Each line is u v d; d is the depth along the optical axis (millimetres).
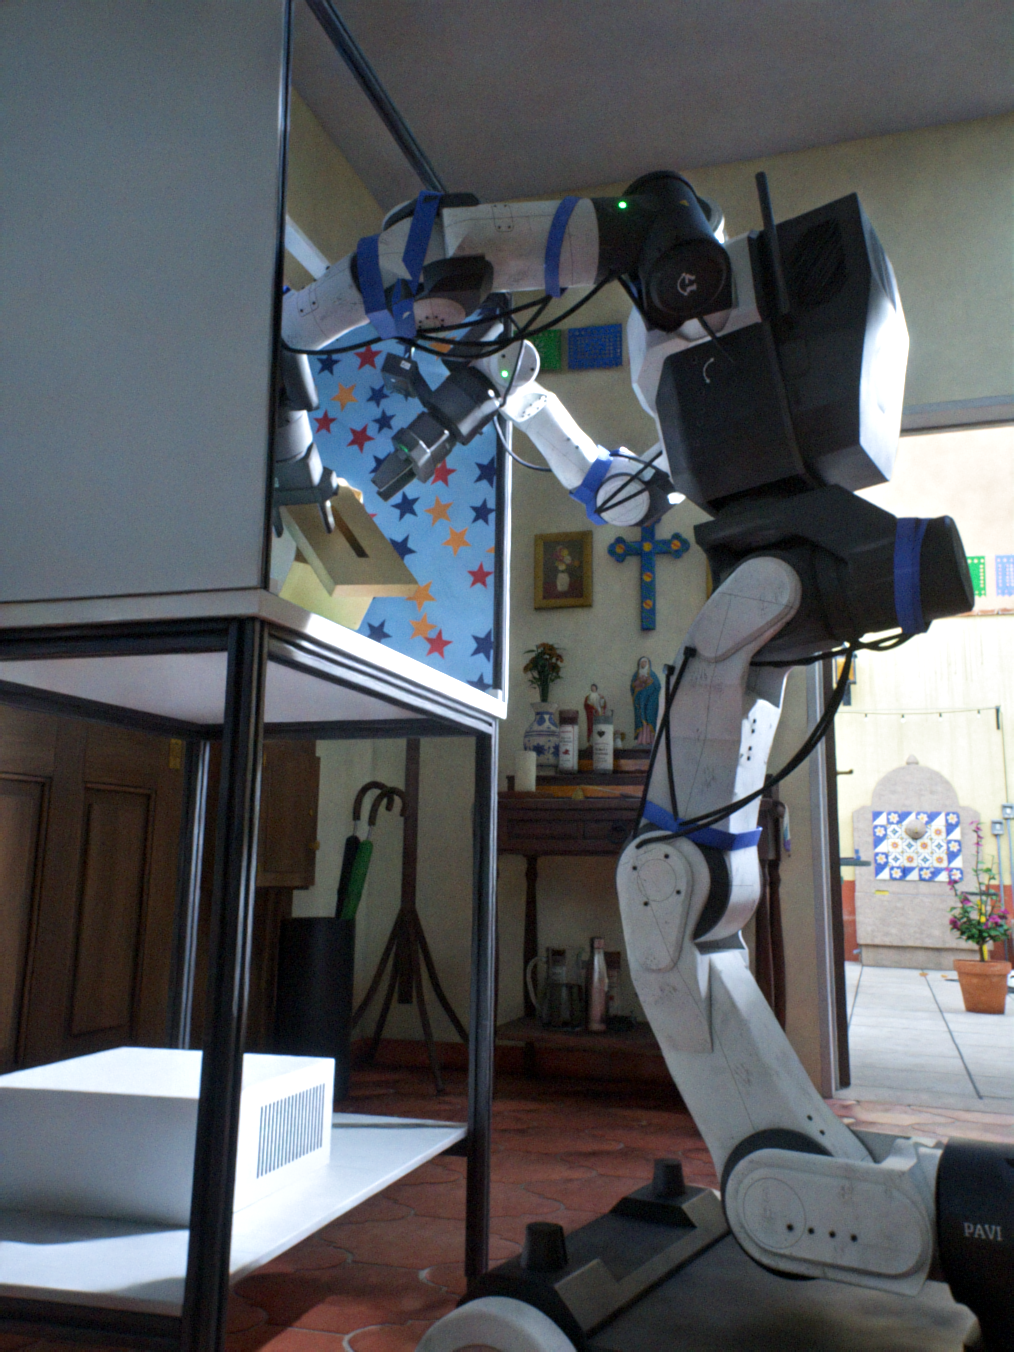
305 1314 1731
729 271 1296
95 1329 1140
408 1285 1851
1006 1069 4153
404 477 1722
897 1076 3922
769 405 1373
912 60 3587
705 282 1294
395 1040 3894
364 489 2160
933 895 9163
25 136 1397
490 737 1963
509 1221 2187
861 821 9407
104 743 2690
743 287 1384
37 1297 1160
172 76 1347
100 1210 1382
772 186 4017
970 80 3675
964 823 9184
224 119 1316
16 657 1307
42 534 1296
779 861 3571
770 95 3738
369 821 3521
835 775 3826
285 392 1480
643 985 1363
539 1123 3030
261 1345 1622
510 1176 2505
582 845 3332
